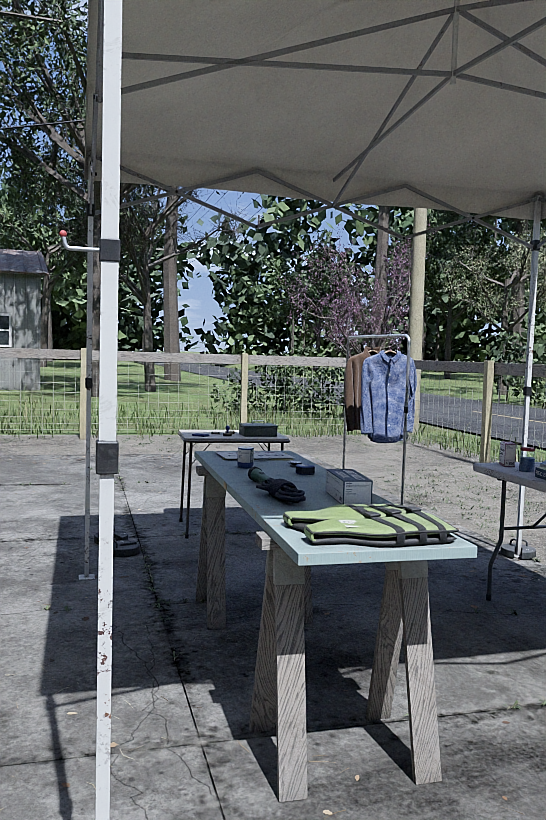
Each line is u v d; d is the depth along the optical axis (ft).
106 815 4.387
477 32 11.148
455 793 7.158
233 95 11.855
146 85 8.622
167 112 12.158
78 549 15.439
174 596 12.662
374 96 12.186
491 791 7.210
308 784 7.235
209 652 10.344
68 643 10.511
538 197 15.356
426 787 7.244
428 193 14.849
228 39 9.655
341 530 6.628
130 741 7.931
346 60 11.282
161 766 7.471
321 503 8.482
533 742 8.162
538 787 7.301
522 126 13.099
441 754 7.857
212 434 17.266
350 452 32.402
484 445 29.329
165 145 12.999
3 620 11.317
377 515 7.089
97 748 4.339
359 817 6.741
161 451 30.897
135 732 8.120
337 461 29.515
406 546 6.660
